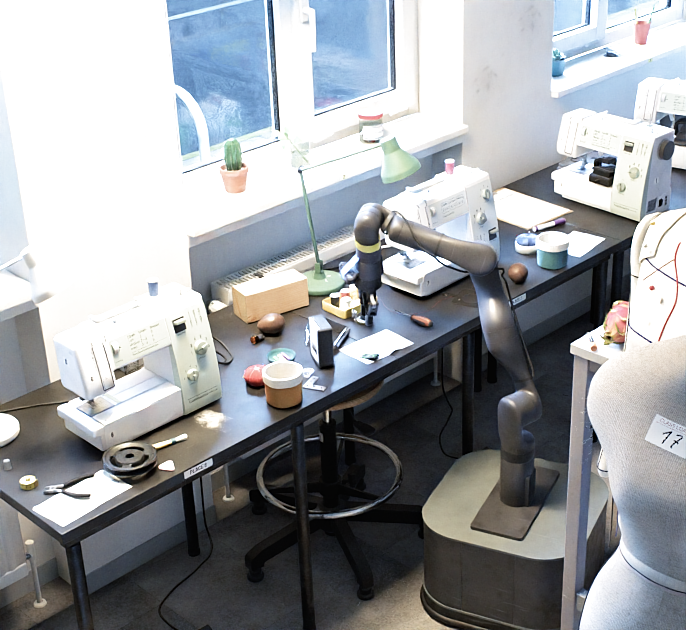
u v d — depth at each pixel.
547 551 3.336
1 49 3.009
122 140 3.335
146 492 2.883
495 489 3.583
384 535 3.927
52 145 3.188
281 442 4.343
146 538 3.831
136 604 3.677
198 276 3.856
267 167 3.997
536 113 4.597
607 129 4.183
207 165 3.869
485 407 4.593
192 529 3.823
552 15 4.492
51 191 3.226
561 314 5.109
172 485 2.936
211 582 3.754
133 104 3.326
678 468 1.828
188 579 3.771
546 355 4.926
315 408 3.216
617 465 1.886
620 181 4.163
